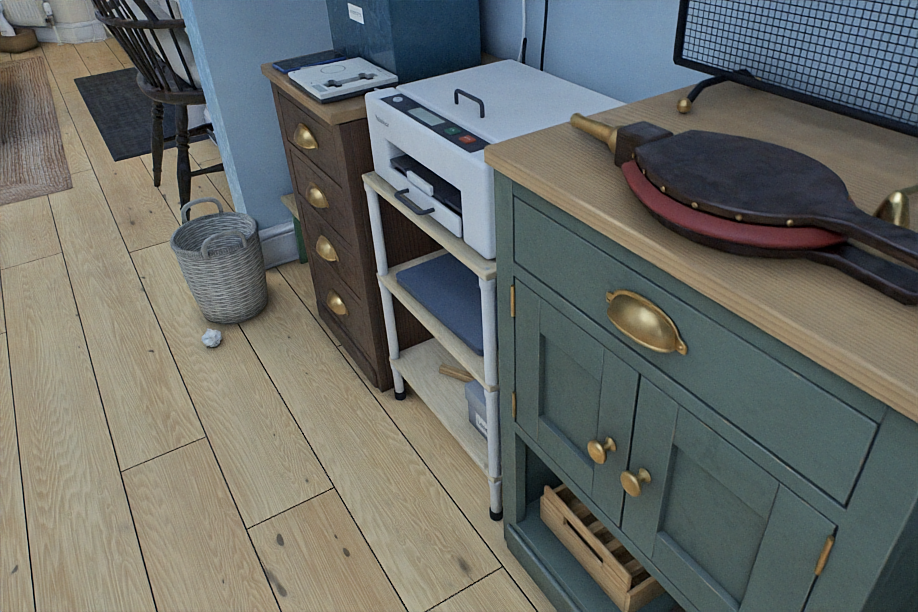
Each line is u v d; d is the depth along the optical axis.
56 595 1.285
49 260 2.306
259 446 1.565
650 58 1.143
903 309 0.549
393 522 1.377
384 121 1.199
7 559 1.356
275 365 1.795
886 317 0.542
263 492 1.456
